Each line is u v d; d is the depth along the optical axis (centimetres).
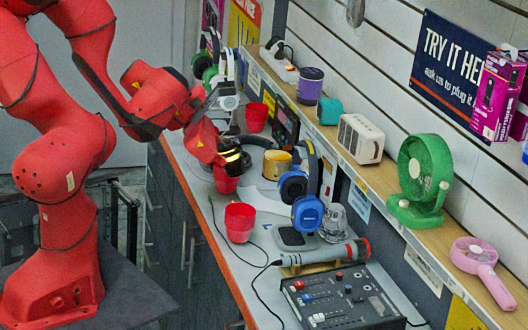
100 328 153.3
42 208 146.1
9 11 140.2
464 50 168.2
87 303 157.4
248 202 210.6
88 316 155.7
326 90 240.8
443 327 164.3
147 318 157.3
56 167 136.4
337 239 196.2
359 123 199.9
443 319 164.1
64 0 149.7
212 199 211.0
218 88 177.7
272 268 183.5
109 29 156.0
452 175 164.8
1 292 160.7
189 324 234.9
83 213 148.1
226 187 211.6
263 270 178.3
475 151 167.5
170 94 166.2
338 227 195.6
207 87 260.8
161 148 259.3
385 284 182.5
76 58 156.8
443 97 176.9
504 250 160.4
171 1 379.5
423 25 183.4
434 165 162.9
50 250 150.4
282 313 168.3
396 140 200.1
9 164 392.7
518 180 154.6
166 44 389.1
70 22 152.4
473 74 165.6
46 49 371.1
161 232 269.2
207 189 215.9
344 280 174.3
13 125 383.7
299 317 165.2
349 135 201.4
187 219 228.6
